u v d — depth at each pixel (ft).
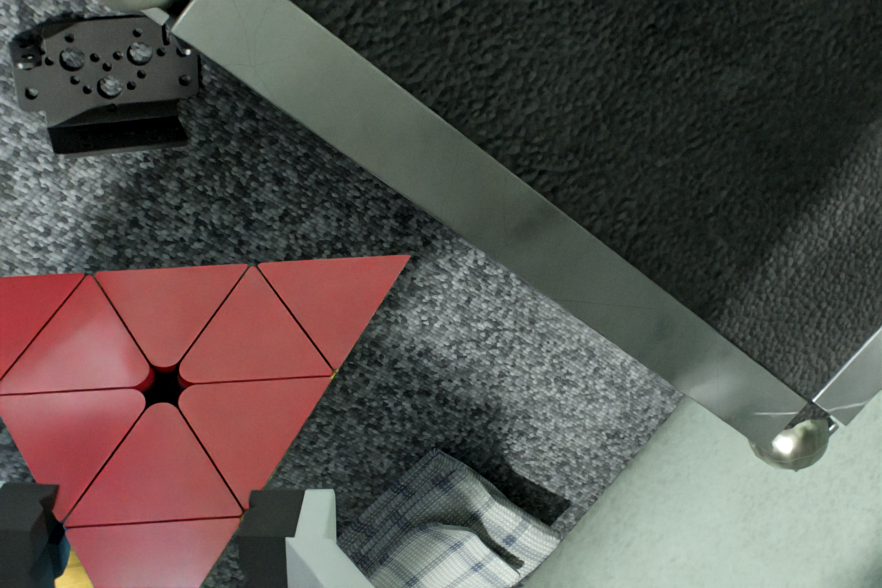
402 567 1.729
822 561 1.591
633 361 1.789
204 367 0.766
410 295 1.595
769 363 1.223
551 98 0.989
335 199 1.489
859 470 1.610
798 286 1.187
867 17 1.061
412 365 1.651
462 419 1.727
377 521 1.734
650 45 0.998
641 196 1.068
